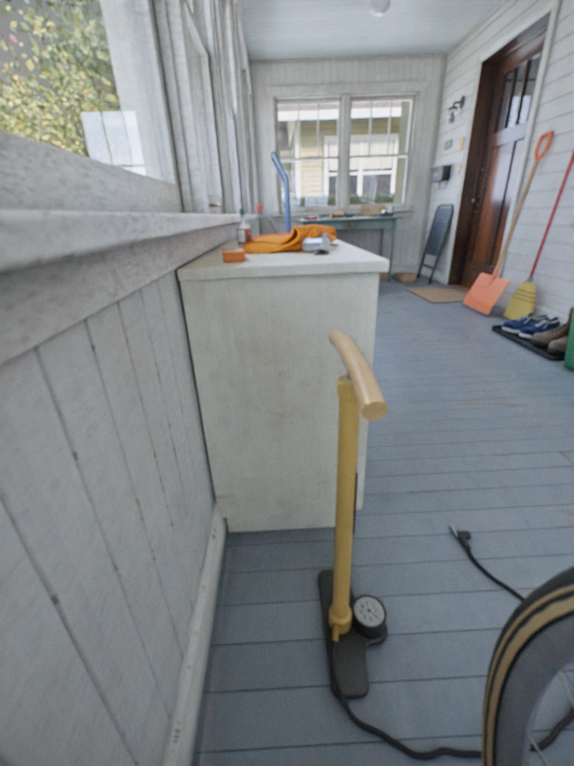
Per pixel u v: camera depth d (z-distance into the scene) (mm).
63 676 301
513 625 281
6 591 245
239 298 721
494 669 310
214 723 635
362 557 928
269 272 689
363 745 602
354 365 446
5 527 247
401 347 2329
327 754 593
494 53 3098
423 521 1027
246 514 974
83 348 356
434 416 1543
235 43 2252
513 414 1533
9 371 258
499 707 313
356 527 1017
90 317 372
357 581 868
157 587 522
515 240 2943
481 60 3257
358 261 688
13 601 251
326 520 1010
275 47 3587
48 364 301
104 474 385
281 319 742
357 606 766
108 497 392
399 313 3093
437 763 579
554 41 2442
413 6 2964
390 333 2602
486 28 3193
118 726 392
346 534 633
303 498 956
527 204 2778
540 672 265
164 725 523
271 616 801
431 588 845
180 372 695
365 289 721
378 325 2794
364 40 3519
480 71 3303
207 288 710
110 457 400
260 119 4107
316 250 831
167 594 562
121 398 435
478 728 616
